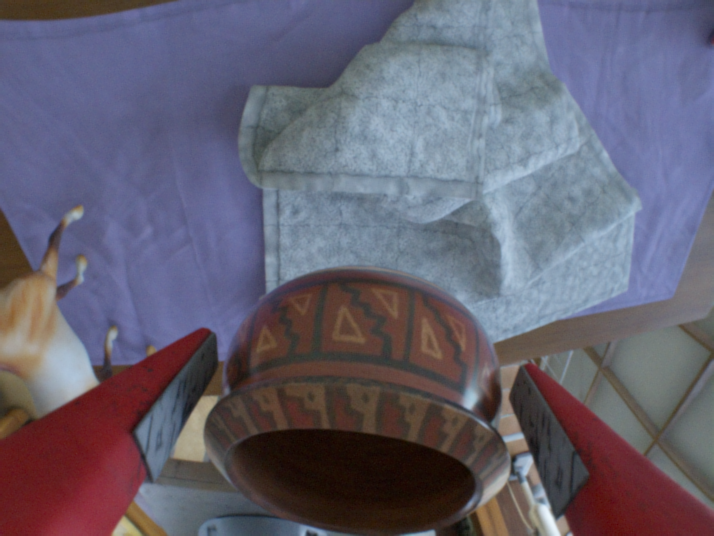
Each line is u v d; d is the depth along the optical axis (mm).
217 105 228
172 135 234
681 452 490
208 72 216
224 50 210
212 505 479
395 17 210
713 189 293
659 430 535
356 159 209
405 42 207
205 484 465
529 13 207
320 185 214
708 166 279
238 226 272
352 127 201
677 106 248
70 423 51
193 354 83
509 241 270
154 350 317
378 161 212
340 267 96
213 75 218
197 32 201
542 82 228
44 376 181
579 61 228
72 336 205
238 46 210
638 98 243
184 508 484
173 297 296
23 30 184
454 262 291
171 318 306
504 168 237
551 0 206
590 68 231
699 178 284
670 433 513
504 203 252
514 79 231
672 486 50
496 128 236
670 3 210
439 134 217
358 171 212
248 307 308
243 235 276
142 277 284
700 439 458
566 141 241
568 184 273
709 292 366
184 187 253
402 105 204
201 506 480
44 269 193
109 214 255
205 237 273
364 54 203
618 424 659
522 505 1852
